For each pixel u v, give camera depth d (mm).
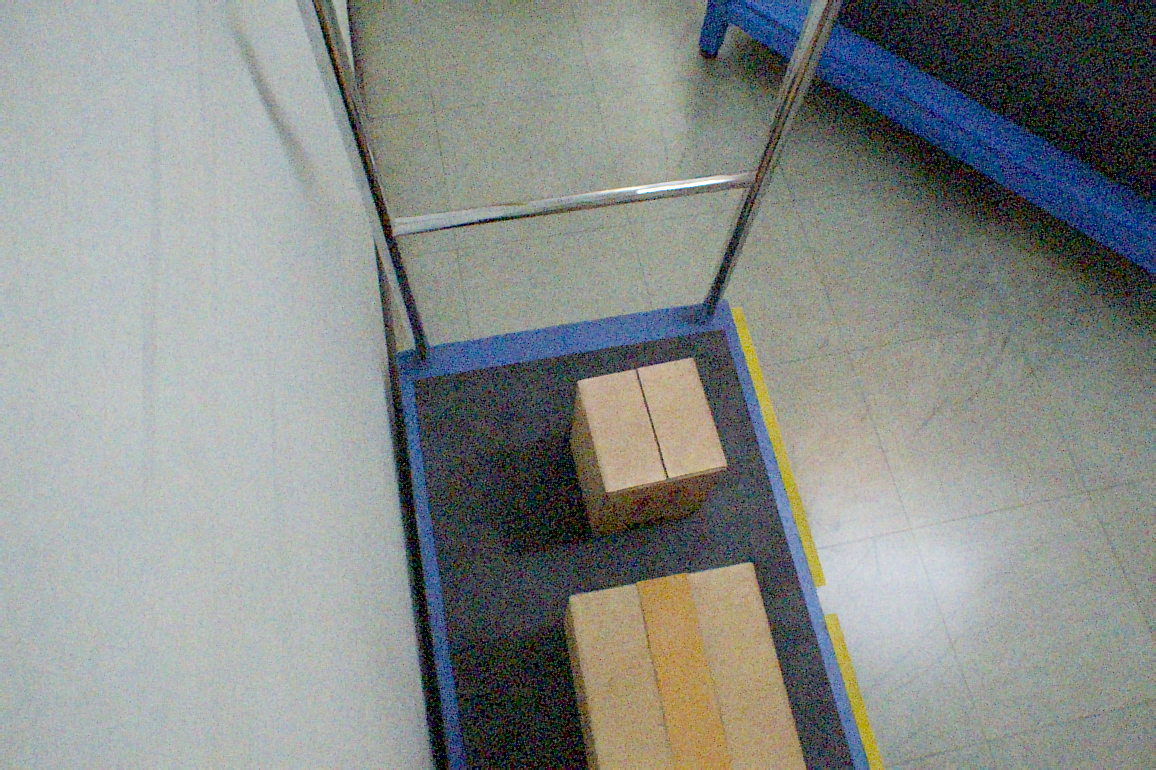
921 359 1319
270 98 653
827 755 917
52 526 236
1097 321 1368
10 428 223
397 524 989
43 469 236
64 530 242
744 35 1580
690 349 1112
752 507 1028
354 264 998
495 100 1478
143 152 357
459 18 1553
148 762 268
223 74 517
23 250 245
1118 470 1262
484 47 1527
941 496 1227
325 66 589
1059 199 1295
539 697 924
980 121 1333
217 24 523
